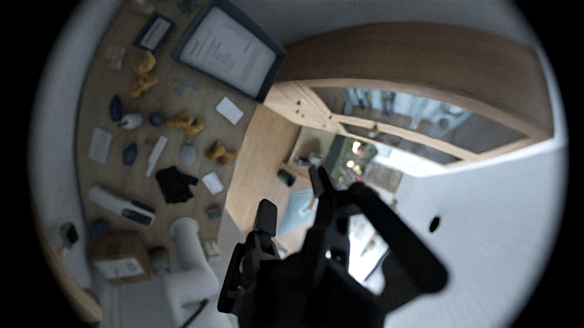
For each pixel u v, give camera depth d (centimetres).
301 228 368.4
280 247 237.2
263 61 41.2
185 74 25.8
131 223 22.4
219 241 76.4
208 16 20.8
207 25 22.2
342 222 7.2
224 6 20.9
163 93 23.4
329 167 142.7
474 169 83.0
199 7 17.8
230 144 46.1
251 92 43.5
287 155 201.3
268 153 171.1
